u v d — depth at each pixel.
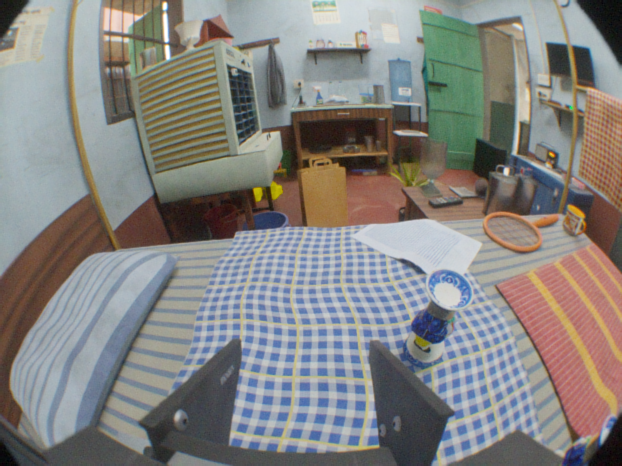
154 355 0.328
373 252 0.513
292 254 0.540
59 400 0.136
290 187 2.339
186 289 0.472
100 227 0.611
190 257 0.574
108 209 0.696
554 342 0.206
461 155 2.361
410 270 0.449
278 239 0.598
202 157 0.904
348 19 1.818
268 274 0.491
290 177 2.604
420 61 2.029
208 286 0.474
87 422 0.156
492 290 0.359
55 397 0.135
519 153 2.422
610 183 0.227
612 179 0.210
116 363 0.274
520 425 0.138
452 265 0.434
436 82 1.939
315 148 2.525
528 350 0.229
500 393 0.196
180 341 0.357
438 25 1.514
